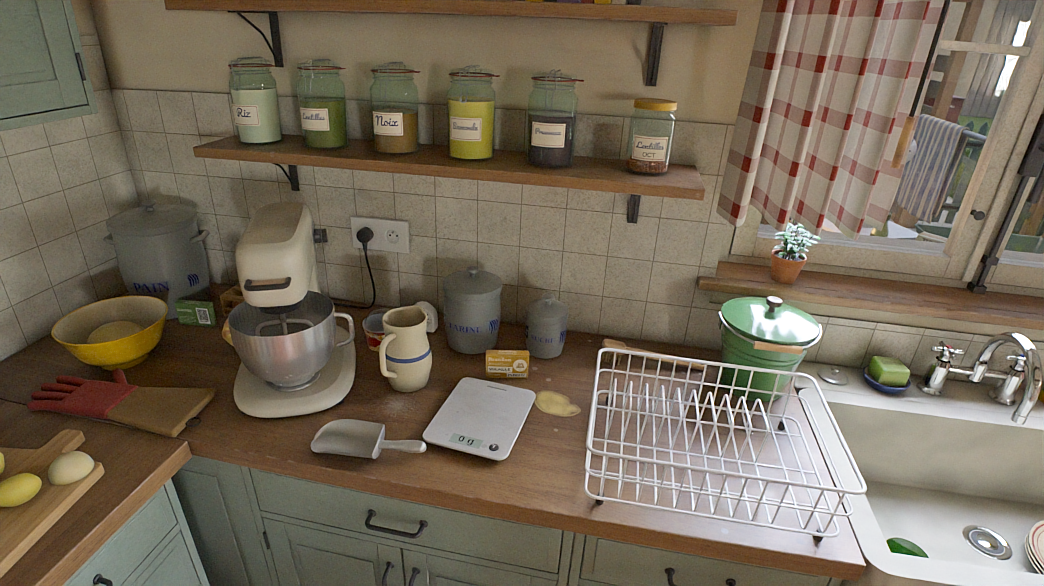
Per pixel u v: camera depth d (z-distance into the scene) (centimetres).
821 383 126.1
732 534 87.3
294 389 110.9
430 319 138.7
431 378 122.9
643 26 111.0
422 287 148.0
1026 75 108.5
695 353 136.2
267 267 97.0
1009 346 122.8
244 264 96.2
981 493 121.7
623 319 140.0
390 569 112.0
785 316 114.4
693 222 125.6
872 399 121.1
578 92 119.1
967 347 125.0
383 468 97.7
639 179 106.8
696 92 114.4
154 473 94.2
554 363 130.1
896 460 122.8
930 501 119.9
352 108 130.1
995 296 126.6
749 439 104.5
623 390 121.4
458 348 132.2
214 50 131.4
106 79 139.3
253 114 120.0
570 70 117.5
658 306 136.5
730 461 99.7
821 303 125.0
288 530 113.4
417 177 134.5
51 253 130.9
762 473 99.7
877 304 122.4
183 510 118.8
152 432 103.3
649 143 106.1
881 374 122.5
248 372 116.0
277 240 99.5
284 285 96.1
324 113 116.8
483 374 125.1
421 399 116.0
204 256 145.1
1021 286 127.5
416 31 120.3
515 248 137.5
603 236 131.5
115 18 132.8
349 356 123.7
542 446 104.5
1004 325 118.5
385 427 107.6
